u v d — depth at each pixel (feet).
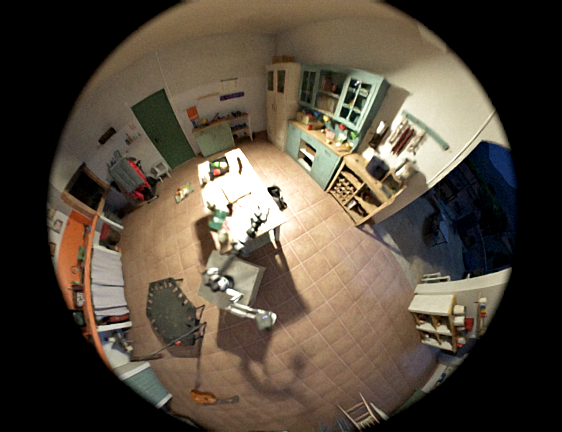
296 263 5.164
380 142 3.786
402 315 3.334
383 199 3.915
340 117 4.084
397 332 2.812
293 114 6.361
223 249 2.663
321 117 5.732
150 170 6.456
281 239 5.692
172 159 7.401
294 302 4.287
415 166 2.497
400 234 5.994
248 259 5.134
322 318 3.887
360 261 5.212
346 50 1.793
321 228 6.059
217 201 3.316
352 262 5.198
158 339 2.008
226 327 3.438
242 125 8.768
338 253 5.431
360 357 2.466
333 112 4.366
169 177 7.533
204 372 1.705
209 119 6.882
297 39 2.464
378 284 4.536
